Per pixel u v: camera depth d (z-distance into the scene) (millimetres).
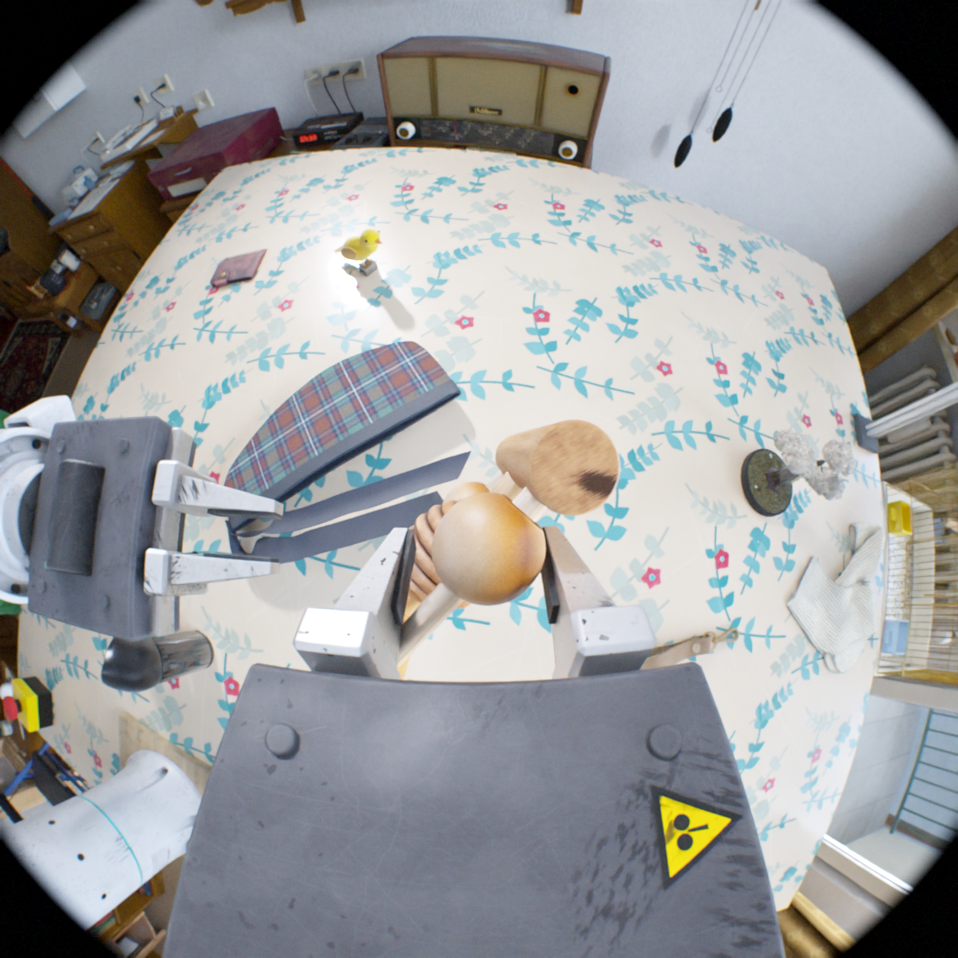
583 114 519
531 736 51
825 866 543
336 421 364
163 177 634
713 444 391
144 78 454
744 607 346
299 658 331
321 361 409
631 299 439
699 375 414
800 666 326
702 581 354
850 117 337
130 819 173
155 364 414
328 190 499
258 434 367
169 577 107
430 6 431
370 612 75
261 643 333
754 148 599
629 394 404
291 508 367
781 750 300
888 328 741
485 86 500
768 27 237
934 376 661
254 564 122
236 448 383
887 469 912
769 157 600
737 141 606
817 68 276
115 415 395
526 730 52
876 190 471
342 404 370
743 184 731
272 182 516
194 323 429
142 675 214
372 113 795
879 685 760
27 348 1513
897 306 664
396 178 503
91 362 421
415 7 434
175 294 447
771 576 354
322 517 336
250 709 53
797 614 338
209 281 450
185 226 496
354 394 373
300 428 365
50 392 1401
